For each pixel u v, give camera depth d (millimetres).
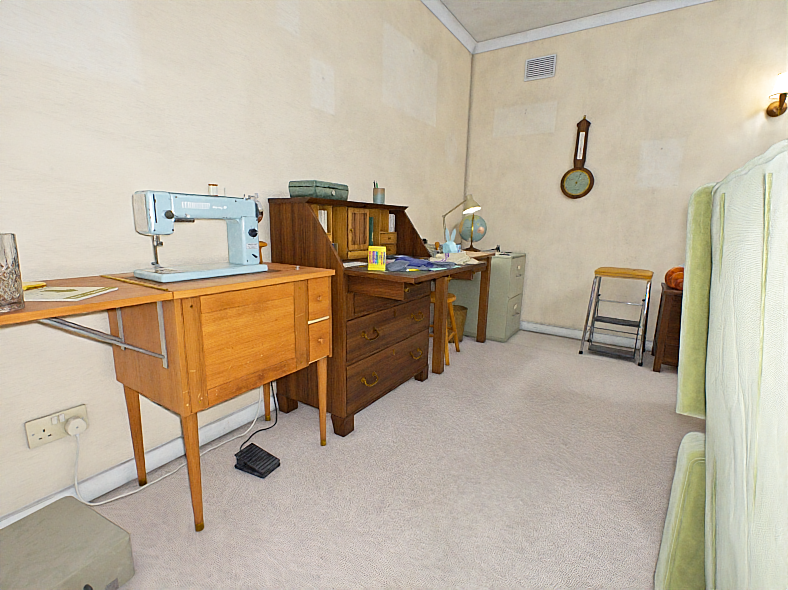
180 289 1001
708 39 2529
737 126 2518
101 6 1140
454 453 1586
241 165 1597
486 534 1176
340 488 1362
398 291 1453
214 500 1289
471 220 3297
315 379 1729
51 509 1069
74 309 799
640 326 2922
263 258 1752
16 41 1000
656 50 2682
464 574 1040
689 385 695
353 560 1074
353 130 2163
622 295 3027
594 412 1968
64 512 1060
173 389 1064
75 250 1161
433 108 2902
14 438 1097
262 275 1285
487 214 3514
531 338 3232
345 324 1597
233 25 1491
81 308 809
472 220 3281
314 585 998
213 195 1277
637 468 1518
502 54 3233
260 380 1255
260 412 1832
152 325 1073
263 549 1102
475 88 3397
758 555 319
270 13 1622
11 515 1106
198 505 1141
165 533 1150
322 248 1582
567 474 1470
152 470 1433
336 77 1998
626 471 1497
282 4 1666
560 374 2462
